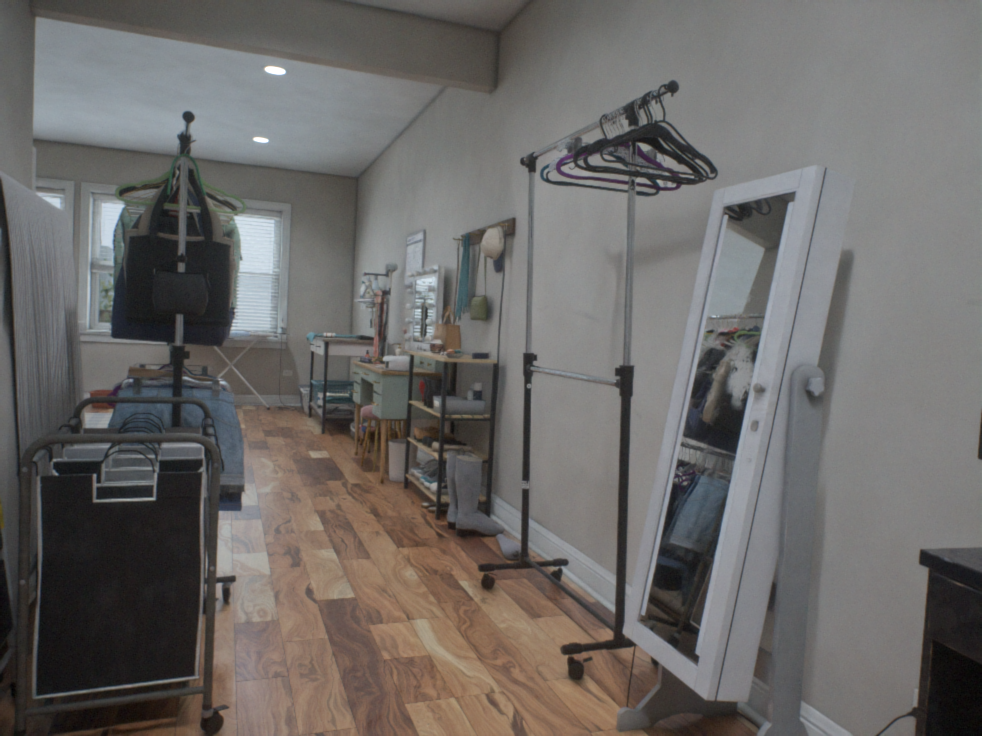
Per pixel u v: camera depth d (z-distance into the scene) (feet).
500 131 14.217
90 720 6.317
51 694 5.803
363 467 17.856
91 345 26.986
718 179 7.817
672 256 8.578
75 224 26.564
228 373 28.669
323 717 6.561
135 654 6.024
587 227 10.635
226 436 9.011
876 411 5.831
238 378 28.807
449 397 14.222
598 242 10.304
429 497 15.120
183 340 9.410
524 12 13.239
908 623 5.500
